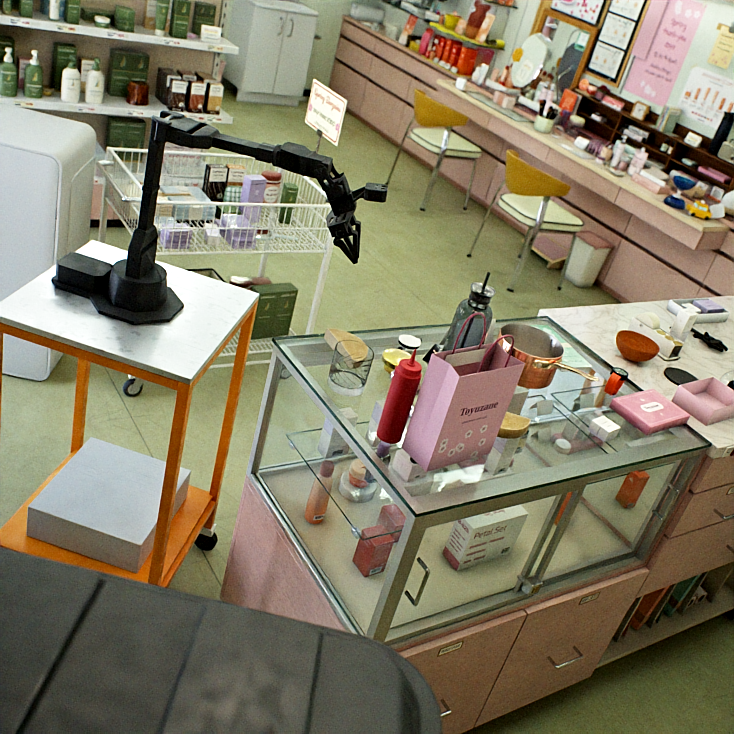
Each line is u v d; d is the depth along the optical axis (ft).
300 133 21.804
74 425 7.963
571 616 6.797
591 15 18.388
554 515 5.992
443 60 21.138
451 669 6.164
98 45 13.410
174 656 2.651
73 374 10.355
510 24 20.500
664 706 8.116
